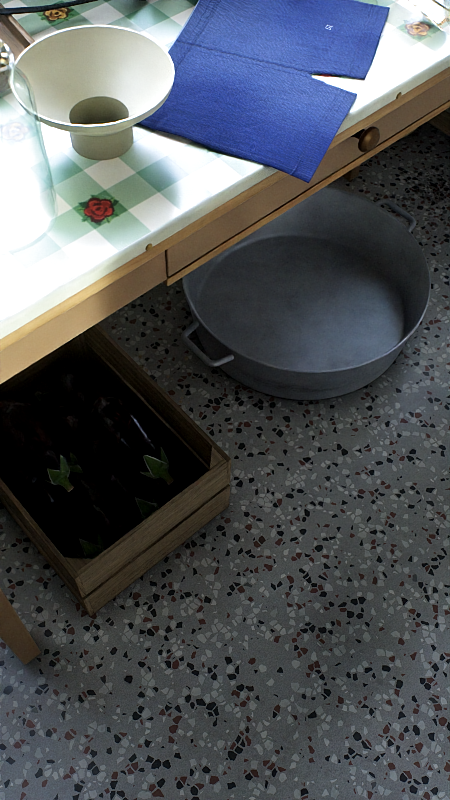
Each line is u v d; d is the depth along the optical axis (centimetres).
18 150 71.9
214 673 122.8
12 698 120.3
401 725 119.2
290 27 82.5
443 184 183.3
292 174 71.2
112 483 131.9
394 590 130.5
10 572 131.0
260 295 163.6
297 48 80.5
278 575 131.5
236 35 81.6
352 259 169.4
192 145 72.7
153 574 131.3
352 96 76.5
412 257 156.9
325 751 117.0
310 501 139.0
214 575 131.4
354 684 122.3
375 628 127.0
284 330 158.7
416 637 126.4
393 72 79.1
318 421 147.9
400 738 118.2
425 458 144.0
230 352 142.6
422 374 154.1
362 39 81.3
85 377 142.1
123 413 129.0
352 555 133.7
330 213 167.5
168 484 126.8
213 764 115.8
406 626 127.3
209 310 161.2
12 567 131.5
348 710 120.2
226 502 135.4
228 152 71.9
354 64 79.3
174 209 68.2
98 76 71.8
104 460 132.8
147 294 163.8
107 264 65.0
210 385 151.8
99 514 127.8
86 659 123.6
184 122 74.0
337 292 164.4
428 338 158.9
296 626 127.0
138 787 114.0
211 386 151.7
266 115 74.8
